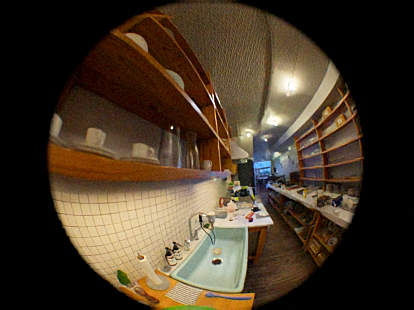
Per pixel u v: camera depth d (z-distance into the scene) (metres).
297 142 2.984
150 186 0.221
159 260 0.335
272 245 1.013
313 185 1.849
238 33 0.399
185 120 0.576
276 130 3.474
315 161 1.917
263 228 0.852
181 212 0.727
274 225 1.719
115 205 0.262
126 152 0.370
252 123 3.073
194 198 0.975
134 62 0.134
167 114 0.488
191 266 0.421
